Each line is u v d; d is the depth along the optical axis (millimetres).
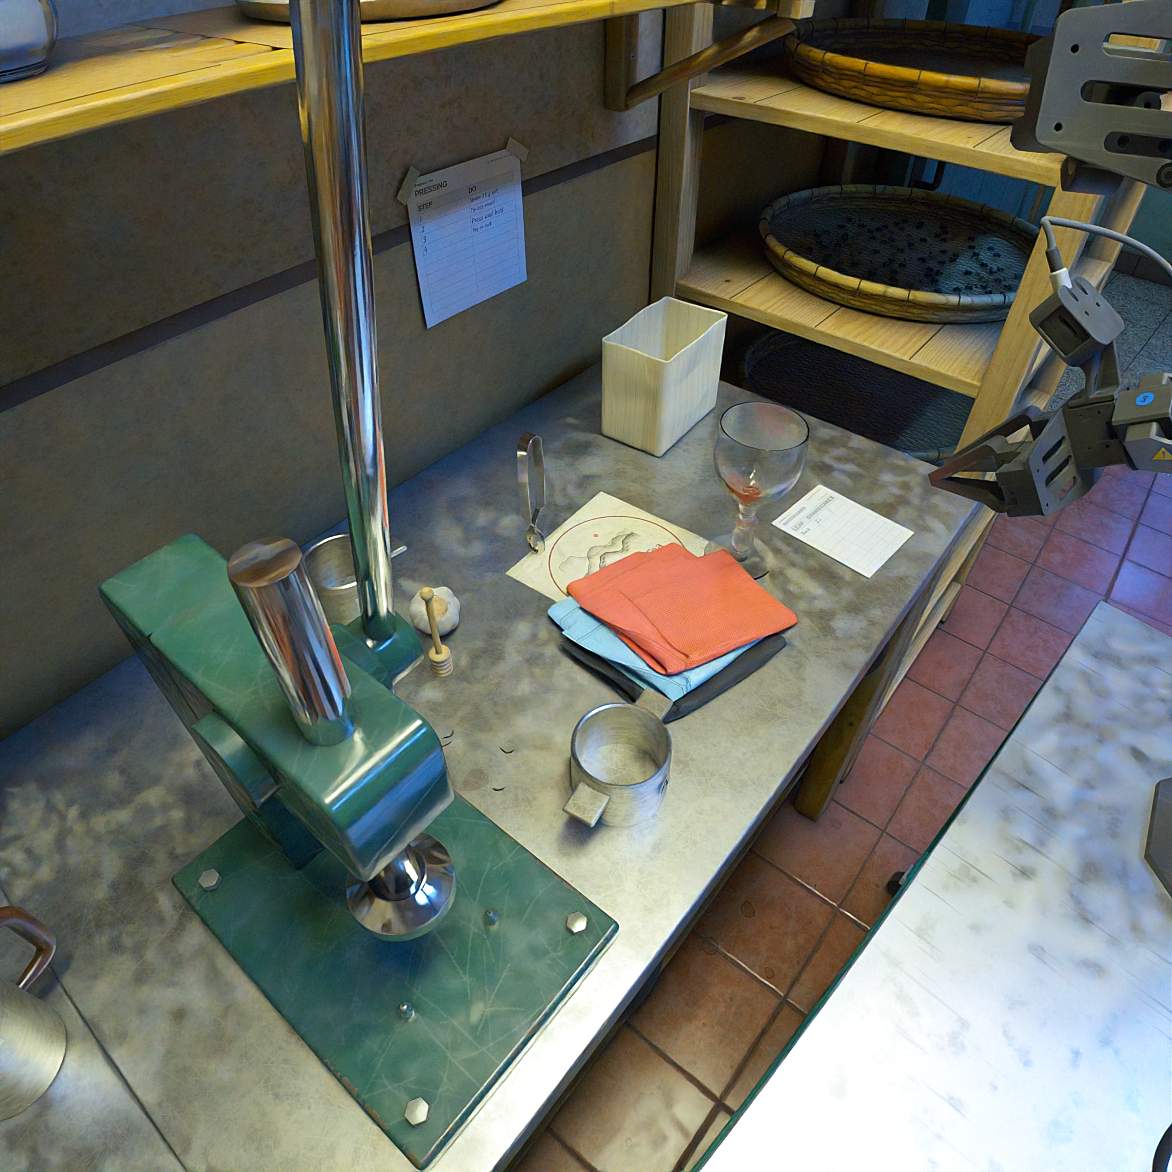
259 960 523
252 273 672
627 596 777
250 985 531
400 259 793
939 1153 478
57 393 587
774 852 1457
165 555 415
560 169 913
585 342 1118
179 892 561
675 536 877
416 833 364
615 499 924
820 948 1327
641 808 606
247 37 429
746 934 1346
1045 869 619
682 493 933
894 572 835
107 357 605
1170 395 443
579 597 791
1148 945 571
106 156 537
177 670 363
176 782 648
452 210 812
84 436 620
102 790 641
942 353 988
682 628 743
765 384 1413
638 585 787
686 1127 1134
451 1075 474
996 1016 538
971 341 1013
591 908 553
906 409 1356
